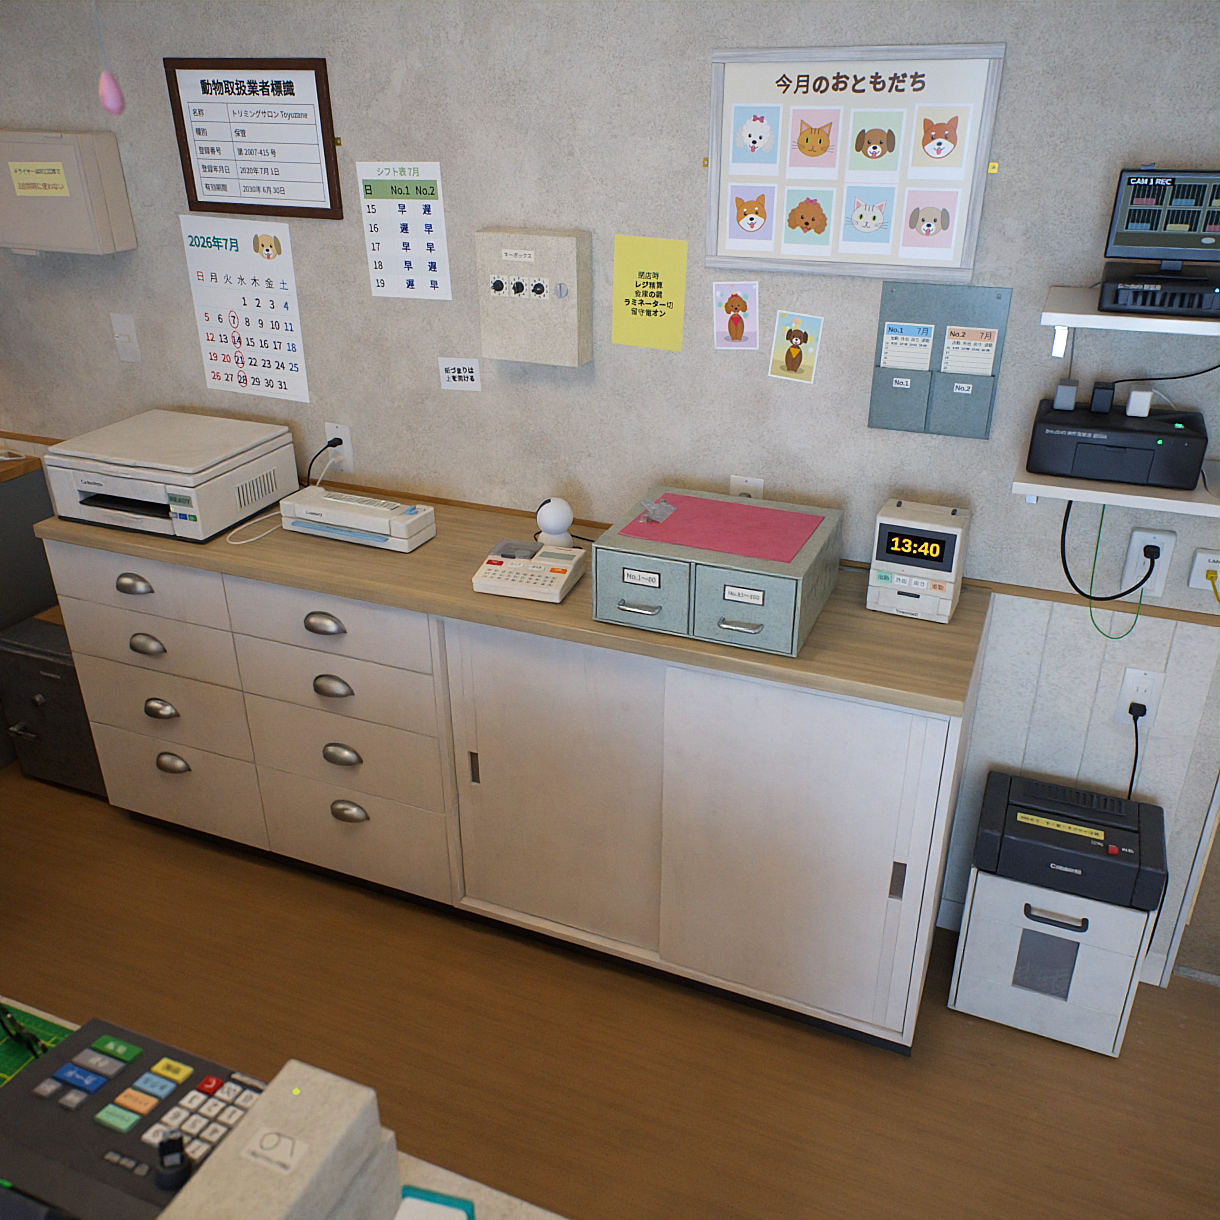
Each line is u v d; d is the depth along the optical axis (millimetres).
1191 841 2176
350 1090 991
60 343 2816
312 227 2384
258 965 2395
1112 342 1864
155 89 2396
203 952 2432
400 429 2512
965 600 2067
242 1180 914
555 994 2312
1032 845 2029
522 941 2452
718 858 2090
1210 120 1689
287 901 2577
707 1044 2193
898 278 1940
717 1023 2240
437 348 2385
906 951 2006
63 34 2431
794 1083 2109
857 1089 2097
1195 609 1991
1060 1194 1908
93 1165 958
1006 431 1990
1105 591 2039
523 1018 2255
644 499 2125
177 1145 942
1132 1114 2051
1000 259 1878
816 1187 1917
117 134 2483
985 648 2176
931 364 1990
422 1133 2017
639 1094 2088
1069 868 2018
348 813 2415
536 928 2361
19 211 2537
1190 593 1982
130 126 2461
